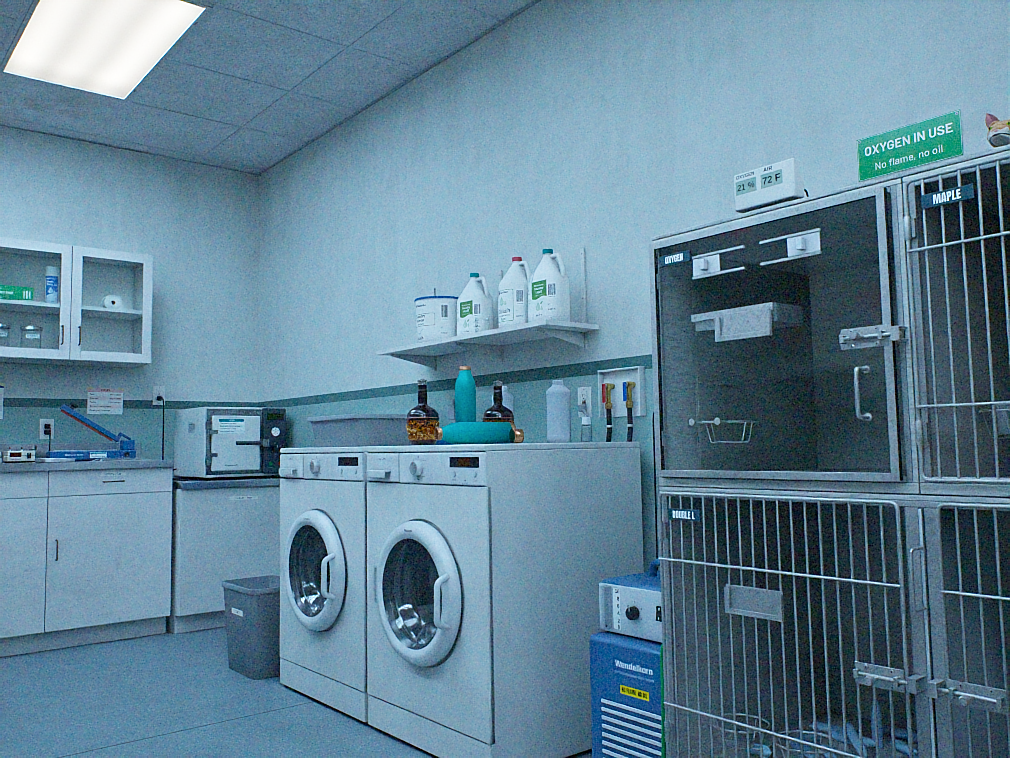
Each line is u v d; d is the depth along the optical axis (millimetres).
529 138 3525
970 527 1657
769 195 1830
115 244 5065
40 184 4835
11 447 4628
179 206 5321
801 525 2355
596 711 2348
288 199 5302
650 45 3029
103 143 5049
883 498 1596
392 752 2727
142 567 4470
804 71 2549
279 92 4370
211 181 5462
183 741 2865
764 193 1840
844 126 2443
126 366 4984
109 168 5076
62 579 4231
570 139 3332
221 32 3732
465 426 2766
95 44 3824
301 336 5086
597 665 2352
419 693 2722
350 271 4654
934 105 2248
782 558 2287
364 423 3182
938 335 1616
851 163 2422
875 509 2297
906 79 2308
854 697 2321
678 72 2925
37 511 4185
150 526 4511
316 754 2721
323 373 4850
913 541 1550
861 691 2307
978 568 1449
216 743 2840
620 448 2870
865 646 2303
